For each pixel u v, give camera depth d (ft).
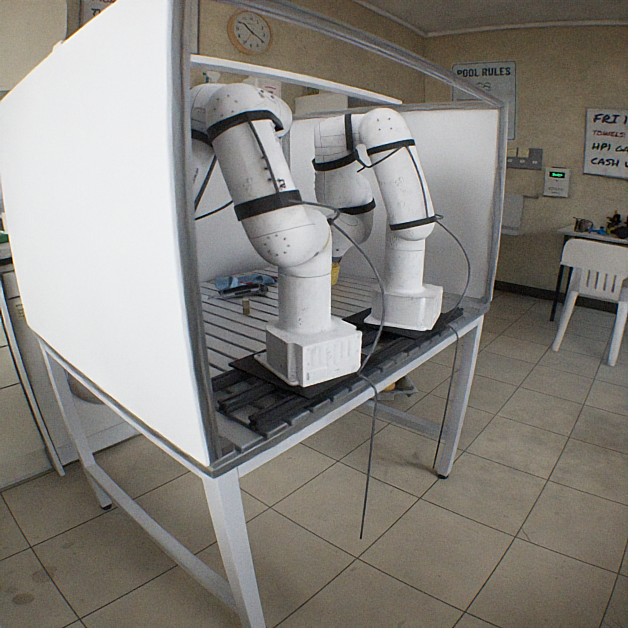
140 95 1.172
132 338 1.669
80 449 3.554
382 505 4.105
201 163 1.979
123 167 1.346
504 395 6.229
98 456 4.767
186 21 1.043
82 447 3.567
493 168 3.329
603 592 2.685
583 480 4.187
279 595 3.014
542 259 10.875
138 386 1.788
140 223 1.363
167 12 0.990
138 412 1.897
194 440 1.584
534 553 3.275
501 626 2.559
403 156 2.237
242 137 1.548
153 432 1.906
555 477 4.305
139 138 1.235
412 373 7.050
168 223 1.248
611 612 2.465
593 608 2.549
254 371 2.250
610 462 4.428
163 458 4.828
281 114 1.776
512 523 3.697
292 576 3.221
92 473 3.547
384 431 5.442
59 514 3.735
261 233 1.687
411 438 5.268
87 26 1.302
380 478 4.533
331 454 4.986
